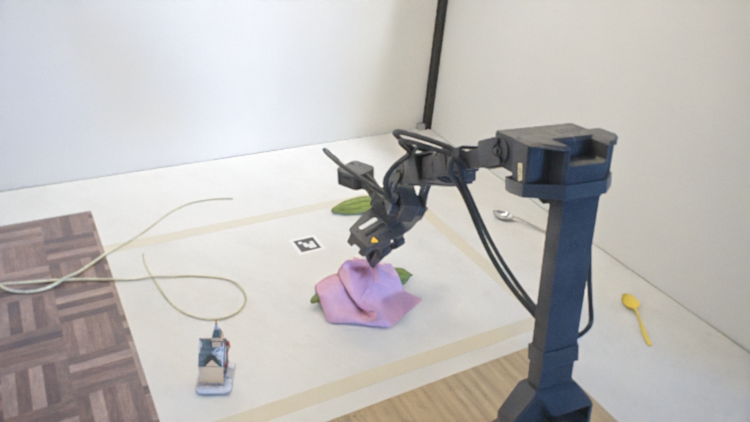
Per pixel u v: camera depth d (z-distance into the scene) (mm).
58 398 859
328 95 1555
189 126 1421
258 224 1265
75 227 1204
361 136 1662
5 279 1061
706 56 1018
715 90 1015
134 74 1311
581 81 1248
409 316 1059
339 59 1522
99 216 1247
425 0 1559
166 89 1357
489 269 1193
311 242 1225
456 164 731
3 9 1151
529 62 1363
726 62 992
